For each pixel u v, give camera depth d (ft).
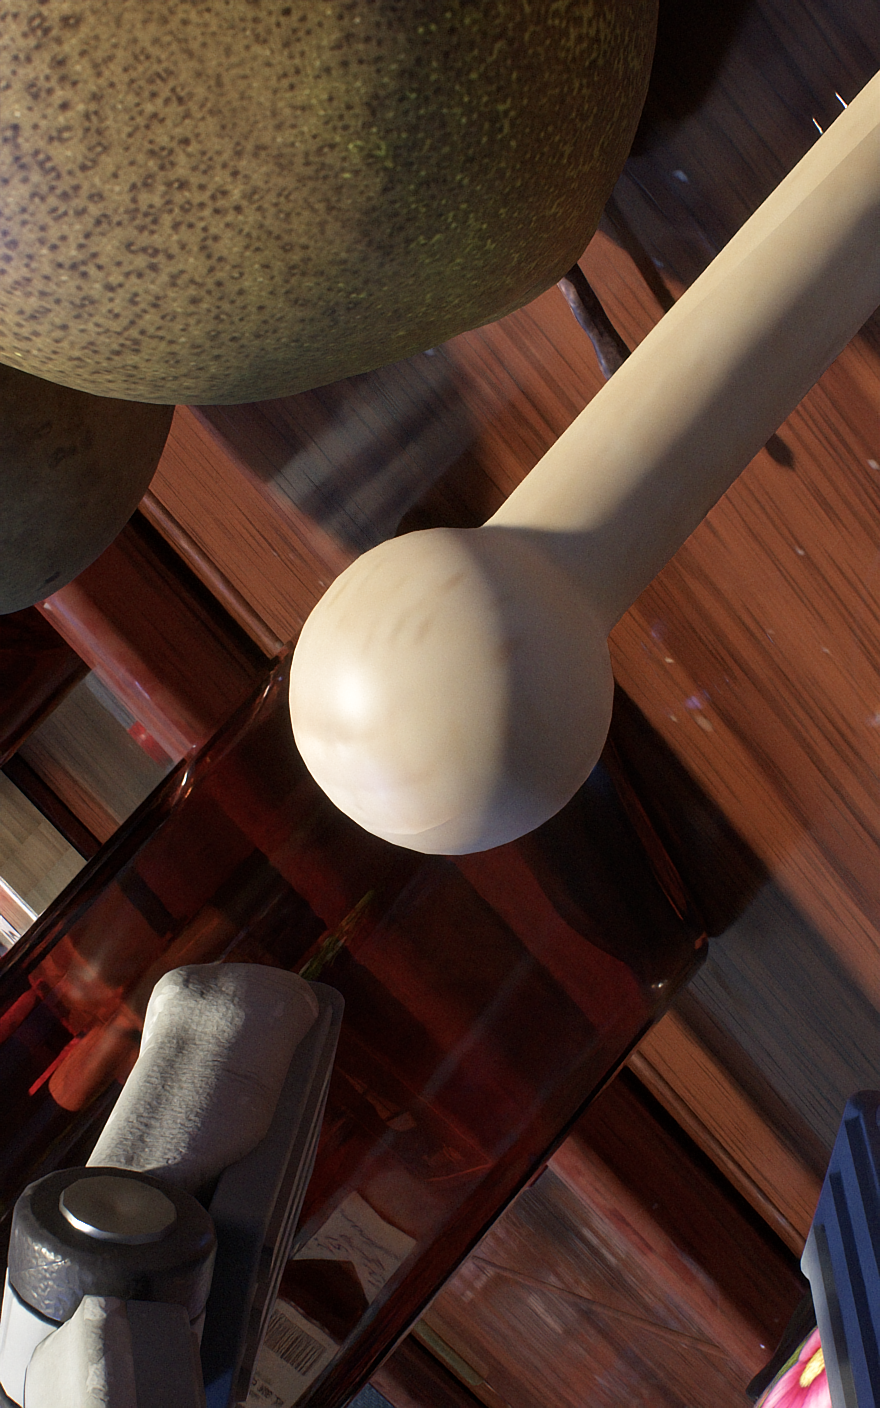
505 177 0.597
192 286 0.594
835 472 0.895
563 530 0.318
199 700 1.412
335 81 0.558
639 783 1.221
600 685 0.311
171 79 0.553
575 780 0.313
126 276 0.591
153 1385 0.425
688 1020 1.426
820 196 0.340
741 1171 1.585
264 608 1.379
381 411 1.102
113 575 1.384
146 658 1.396
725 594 1.020
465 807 0.305
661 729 1.158
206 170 0.569
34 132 0.561
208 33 0.547
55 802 2.005
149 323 0.605
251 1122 0.518
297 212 0.580
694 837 1.225
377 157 0.574
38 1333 0.461
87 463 0.989
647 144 0.818
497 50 0.571
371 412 1.109
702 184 0.815
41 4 0.541
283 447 1.200
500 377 1.007
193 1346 0.449
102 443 0.992
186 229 0.580
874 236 0.340
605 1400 2.402
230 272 0.591
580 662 0.307
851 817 1.095
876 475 0.879
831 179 0.341
